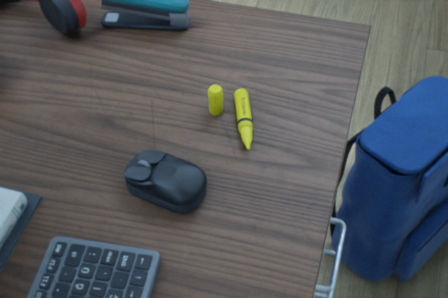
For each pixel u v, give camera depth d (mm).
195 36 983
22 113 886
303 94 900
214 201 785
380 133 1288
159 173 767
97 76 930
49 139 854
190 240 750
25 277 723
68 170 820
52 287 697
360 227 1421
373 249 1437
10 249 741
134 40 980
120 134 858
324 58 947
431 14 2184
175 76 928
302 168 816
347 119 868
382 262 1465
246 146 829
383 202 1314
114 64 946
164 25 990
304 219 766
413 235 1400
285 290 707
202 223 765
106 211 778
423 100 1345
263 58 949
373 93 1947
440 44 2084
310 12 2200
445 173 1309
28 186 805
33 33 994
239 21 1005
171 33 989
